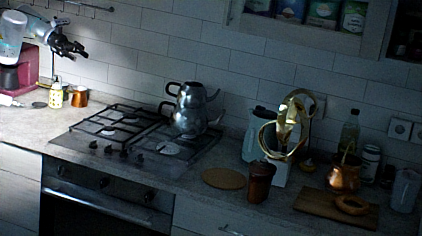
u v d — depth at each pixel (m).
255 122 2.534
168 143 2.652
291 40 2.310
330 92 2.641
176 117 2.713
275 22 2.314
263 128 2.432
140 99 2.997
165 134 2.728
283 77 2.700
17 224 2.720
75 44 2.584
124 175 2.400
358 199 2.339
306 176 2.568
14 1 3.113
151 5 2.839
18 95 2.998
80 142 2.583
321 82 2.643
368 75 2.562
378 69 2.540
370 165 2.530
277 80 2.714
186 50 2.836
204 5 2.744
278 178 2.429
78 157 2.459
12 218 2.721
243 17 2.354
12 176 2.655
